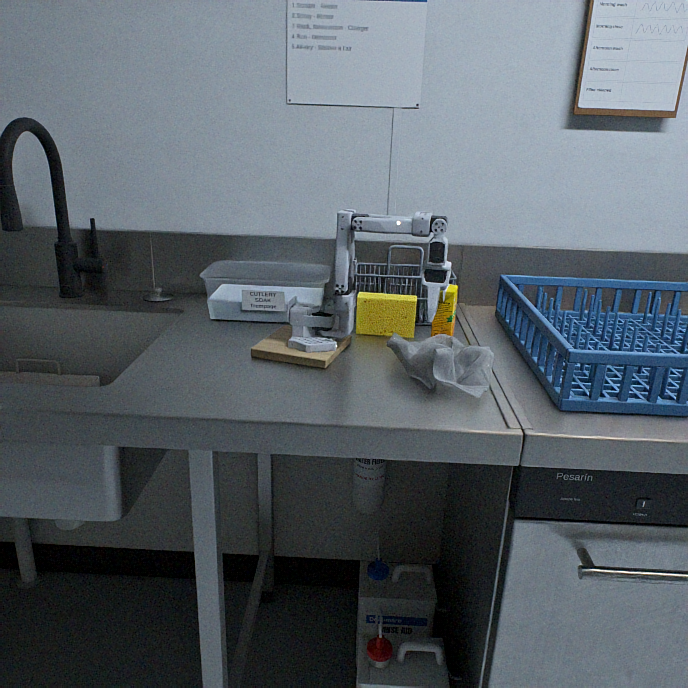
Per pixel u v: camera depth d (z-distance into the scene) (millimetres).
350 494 1696
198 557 976
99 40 1317
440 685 1222
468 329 1267
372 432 840
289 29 1294
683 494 939
